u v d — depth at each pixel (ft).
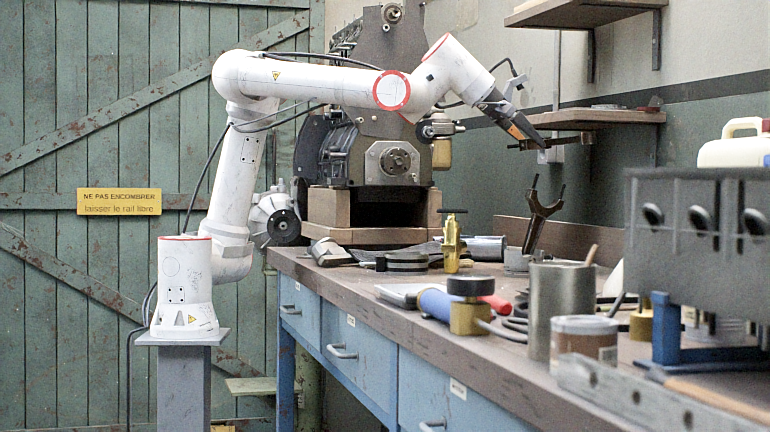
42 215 11.720
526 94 9.047
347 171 7.911
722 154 5.038
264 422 12.437
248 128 7.245
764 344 2.870
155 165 12.033
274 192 9.775
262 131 7.310
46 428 11.812
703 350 3.428
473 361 3.719
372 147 7.890
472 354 3.729
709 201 3.131
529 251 6.592
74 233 11.823
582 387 2.945
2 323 11.656
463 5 10.701
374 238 7.991
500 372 3.452
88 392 11.950
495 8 9.800
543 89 8.681
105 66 11.832
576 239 7.864
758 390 3.078
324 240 7.512
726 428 2.253
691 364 3.395
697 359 3.424
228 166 7.292
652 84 6.893
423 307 4.603
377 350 5.511
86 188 11.758
